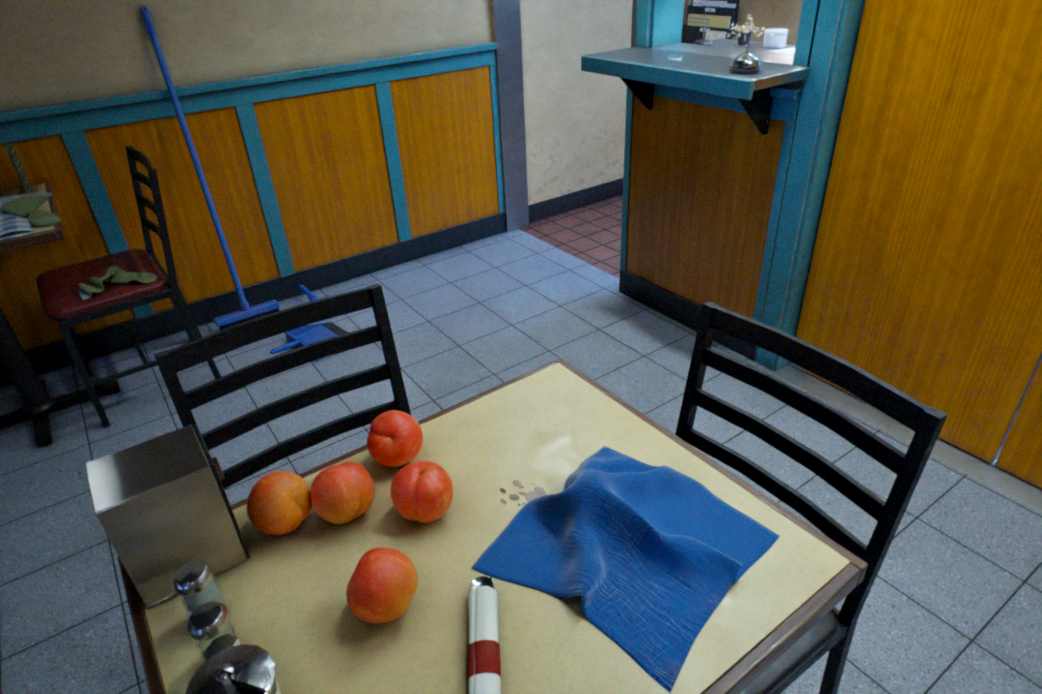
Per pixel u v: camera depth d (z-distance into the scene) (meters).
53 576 1.784
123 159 2.527
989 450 1.957
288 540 0.880
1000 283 1.780
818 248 2.199
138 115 2.489
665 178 2.576
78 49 2.321
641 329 2.750
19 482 2.114
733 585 0.788
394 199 3.252
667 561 0.808
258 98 2.706
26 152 2.347
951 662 1.462
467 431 1.059
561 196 3.896
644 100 2.452
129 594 0.818
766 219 2.253
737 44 2.468
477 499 0.929
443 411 1.108
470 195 3.510
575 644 0.732
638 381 2.432
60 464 2.181
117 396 2.506
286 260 3.060
